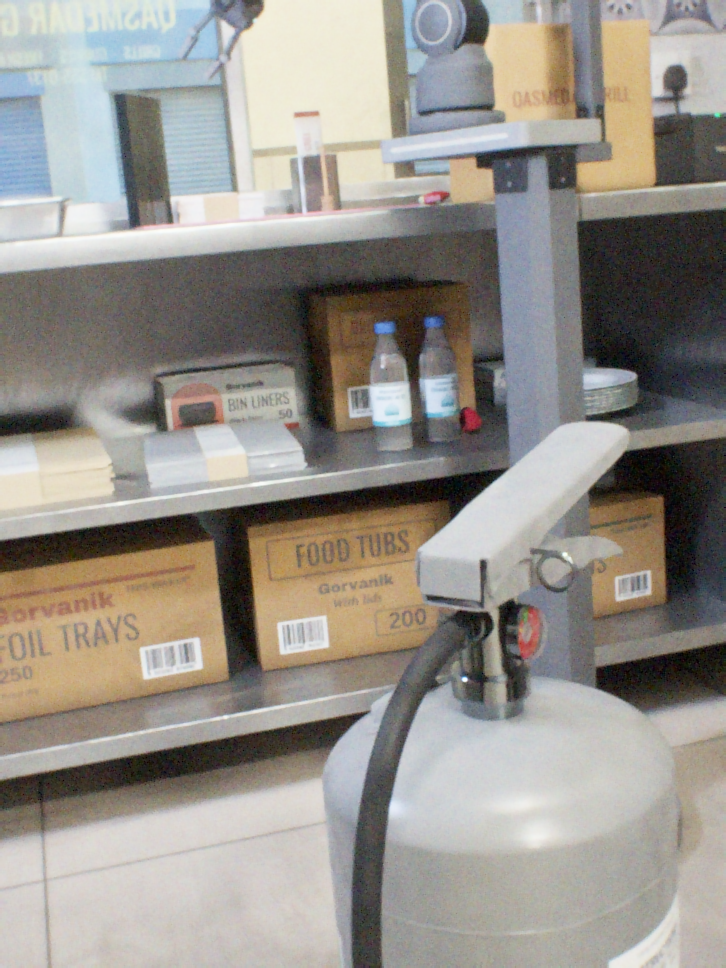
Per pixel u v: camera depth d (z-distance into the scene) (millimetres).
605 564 2117
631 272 2325
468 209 1757
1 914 1661
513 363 1575
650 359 2300
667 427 1966
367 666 1998
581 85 1706
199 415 2175
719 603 2156
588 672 1665
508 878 597
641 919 632
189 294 2272
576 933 609
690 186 1847
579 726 662
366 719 716
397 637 2052
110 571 1890
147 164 1994
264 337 2326
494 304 2441
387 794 584
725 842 1693
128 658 1925
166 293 2260
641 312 2309
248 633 2179
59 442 1996
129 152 1937
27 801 1991
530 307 1534
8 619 1855
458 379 2183
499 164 1520
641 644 2020
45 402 2238
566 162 1510
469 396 2194
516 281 1542
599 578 2118
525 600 1649
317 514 1998
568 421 1574
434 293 2141
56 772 2091
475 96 1568
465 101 1565
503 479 711
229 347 2311
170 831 1855
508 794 611
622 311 2382
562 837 598
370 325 2125
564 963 611
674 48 2458
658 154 2305
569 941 609
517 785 616
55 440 2019
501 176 1522
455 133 1523
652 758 652
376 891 582
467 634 638
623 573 2133
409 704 598
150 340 2268
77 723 1862
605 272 2429
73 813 1937
